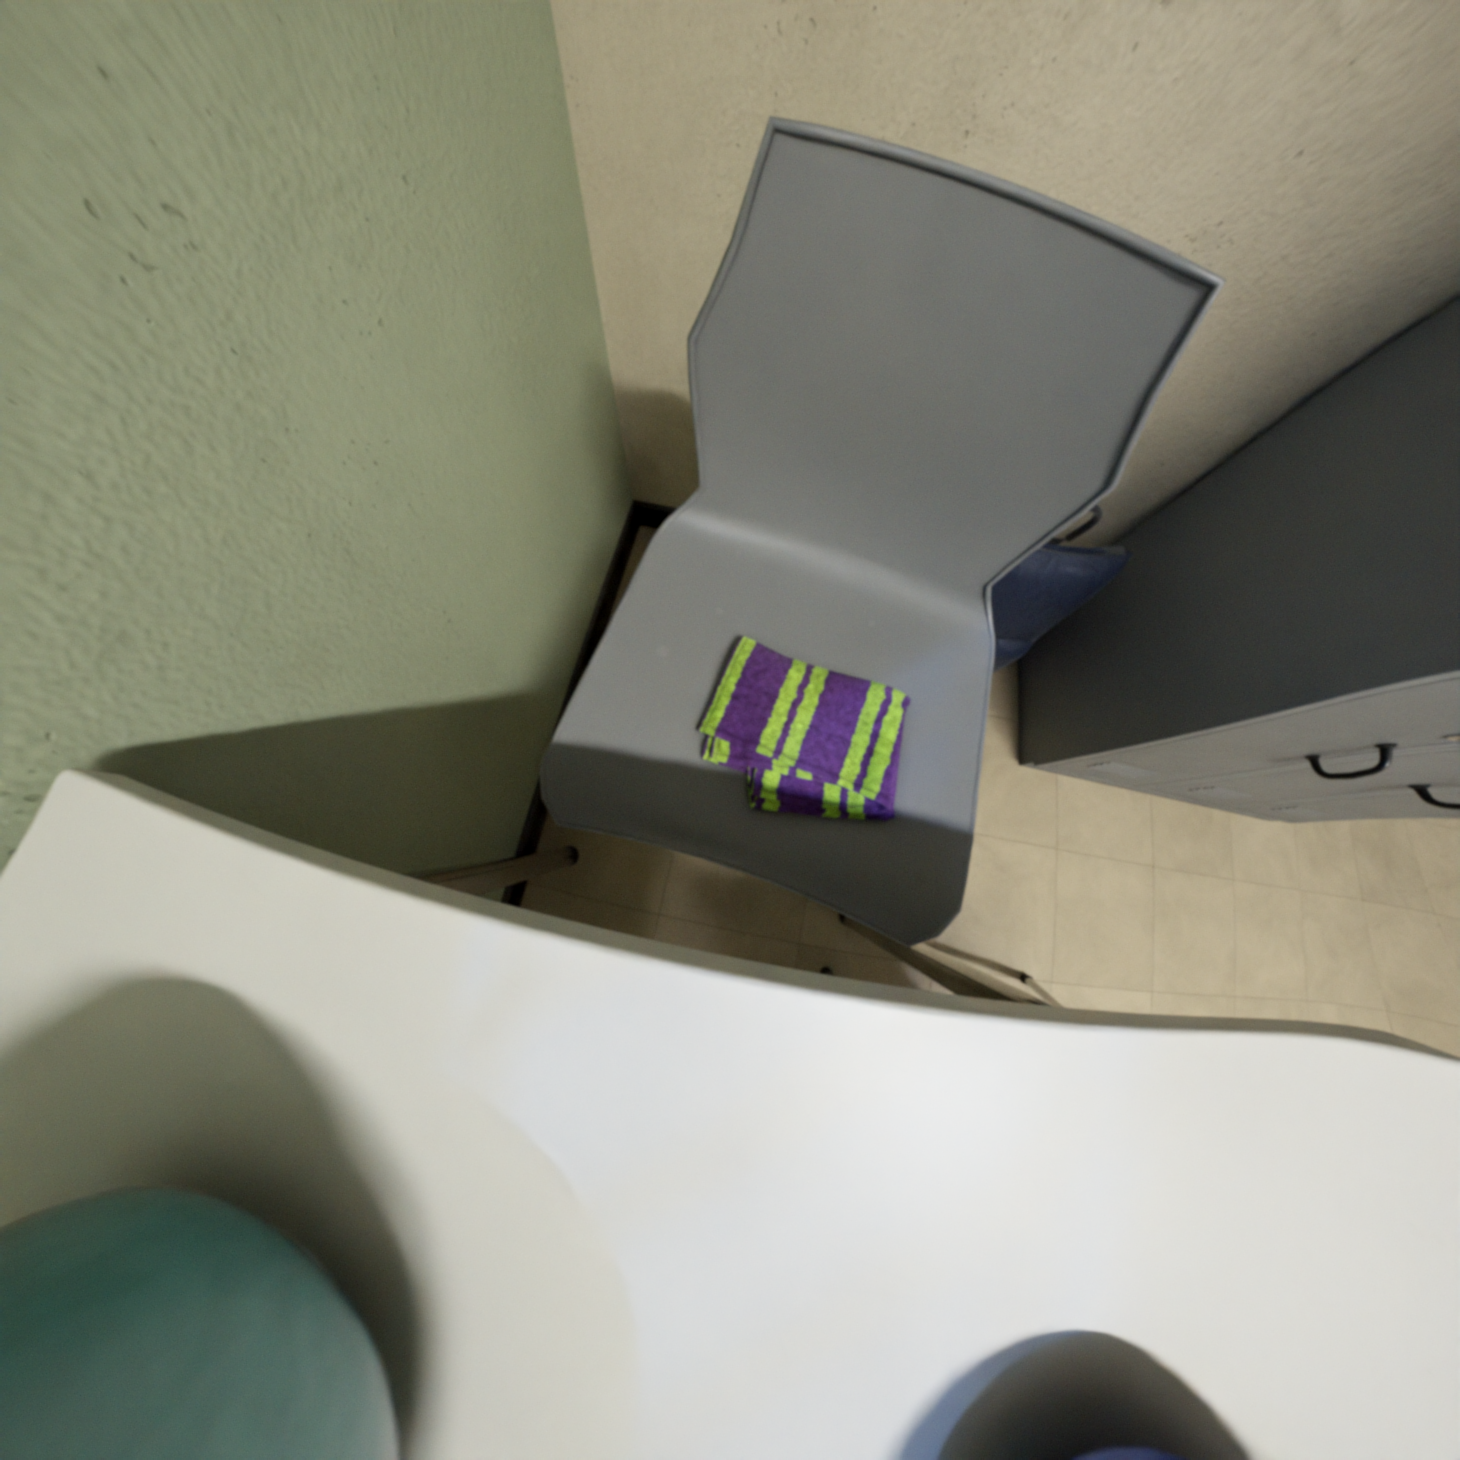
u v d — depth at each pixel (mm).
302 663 284
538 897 802
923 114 328
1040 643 940
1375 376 368
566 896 806
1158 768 726
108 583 162
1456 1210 127
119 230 135
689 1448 98
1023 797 915
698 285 539
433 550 395
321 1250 107
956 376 324
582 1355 104
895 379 343
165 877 138
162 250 147
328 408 254
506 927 145
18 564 131
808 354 343
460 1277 109
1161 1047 141
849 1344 108
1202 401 492
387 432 307
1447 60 262
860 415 380
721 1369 105
